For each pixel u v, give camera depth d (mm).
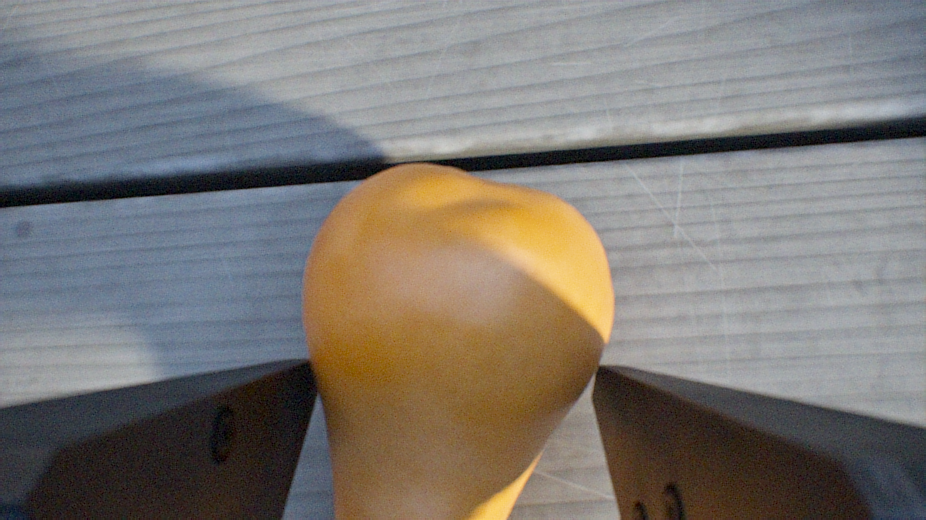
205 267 178
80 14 198
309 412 135
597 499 157
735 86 175
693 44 178
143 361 174
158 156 186
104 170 187
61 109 192
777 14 178
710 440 77
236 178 194
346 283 110
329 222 121
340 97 185
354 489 120
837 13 177
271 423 107
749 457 66
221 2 195
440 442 110
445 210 111
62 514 50
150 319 176
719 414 74
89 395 78
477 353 103
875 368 157
